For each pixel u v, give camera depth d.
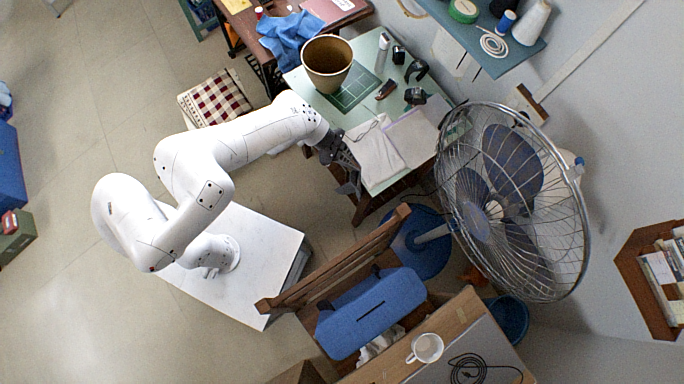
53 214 1.563
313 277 0.698
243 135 0.533
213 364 1.397
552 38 0.568
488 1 0.612
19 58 1.910
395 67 1.039
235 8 1.053
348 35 1.398
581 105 0.596
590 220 0.738
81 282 1.465
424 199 1.663
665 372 0.524
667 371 0.520
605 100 0.530
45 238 1.518
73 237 1.533
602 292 0.802
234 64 1.863
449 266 1.570
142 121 1.745
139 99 1.787
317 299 1.087
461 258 1.582
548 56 0.606
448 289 1.538
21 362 1.283
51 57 1.900
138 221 0.399
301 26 0.984
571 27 0.509
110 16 2.004
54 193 1.600
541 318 1.242
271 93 1.420
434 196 1.597
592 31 0.472
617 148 0.558
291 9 1.052
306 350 1.440
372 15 1.133
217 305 0.929
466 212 0.606
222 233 0.992
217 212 0.452
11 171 1.501
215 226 0.998
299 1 1.066
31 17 2.053
